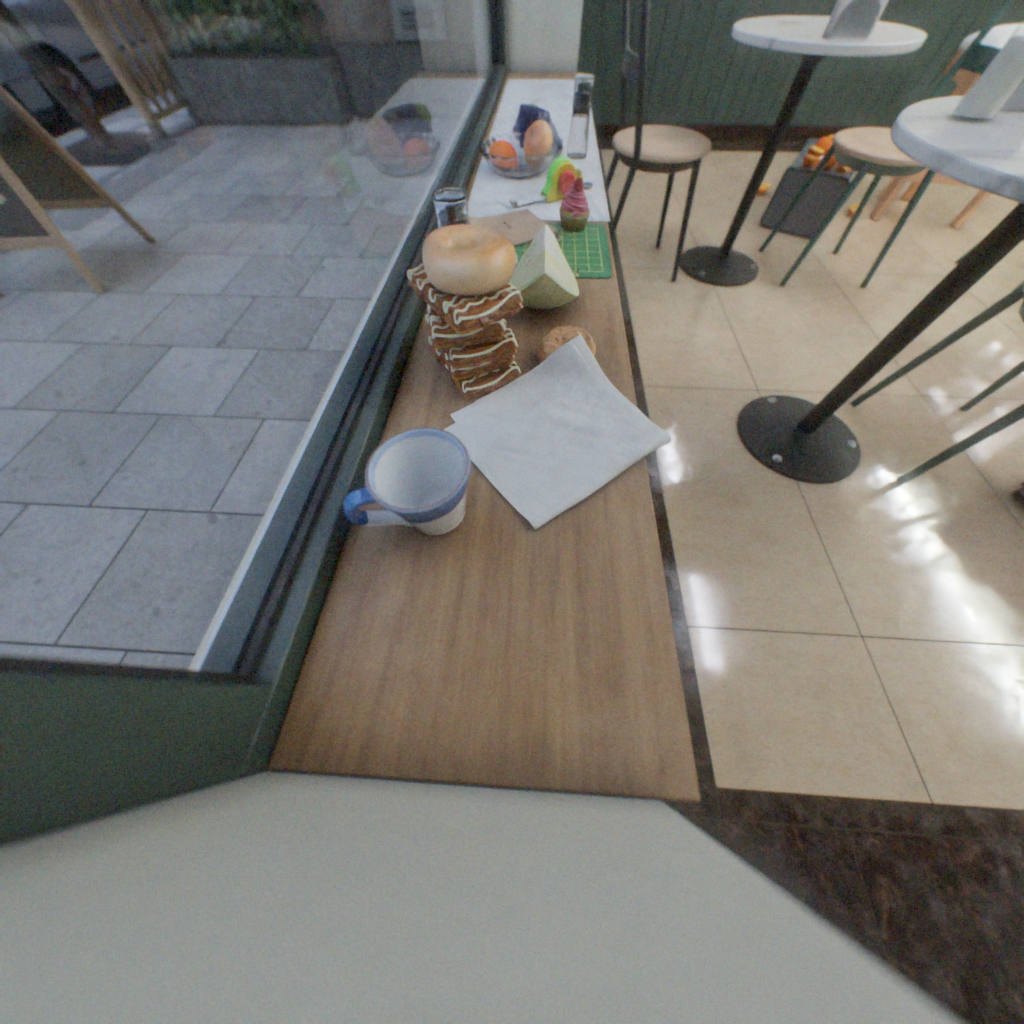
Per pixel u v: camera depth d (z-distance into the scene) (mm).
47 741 142
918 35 1052
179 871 121
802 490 1068
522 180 855
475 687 291
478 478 400
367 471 298
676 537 989
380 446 312
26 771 136
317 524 342
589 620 318
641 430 427
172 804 183
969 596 899
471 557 350
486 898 117
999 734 747
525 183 845
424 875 129
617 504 381
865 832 668
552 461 407
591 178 860
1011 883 632
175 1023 68
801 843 661
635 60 1147
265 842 147
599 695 287
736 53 2408
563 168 746
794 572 934
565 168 748
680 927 109
